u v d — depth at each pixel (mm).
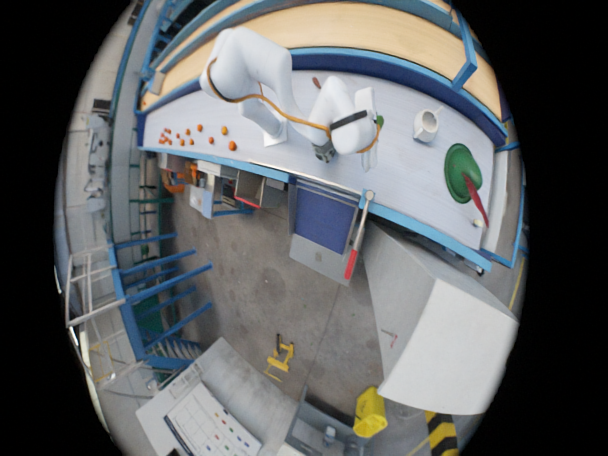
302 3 551
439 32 296
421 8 275
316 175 794
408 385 248
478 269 459
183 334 4236
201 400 1812
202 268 2614
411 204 606
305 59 662
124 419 3326
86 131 4106
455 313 196
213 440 1397
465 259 488
